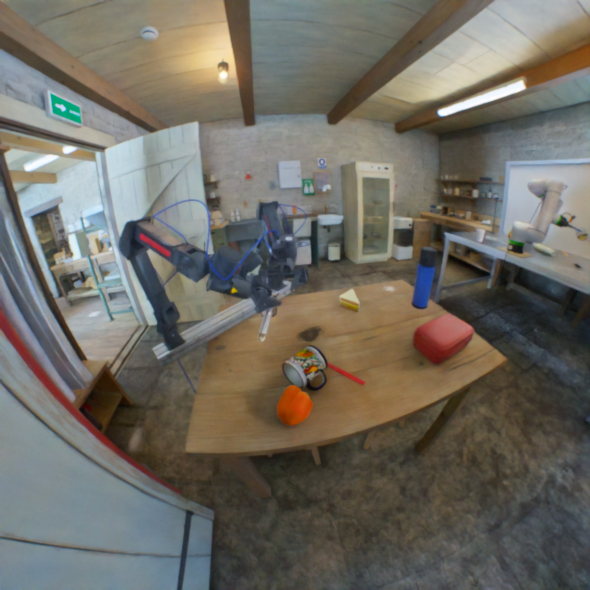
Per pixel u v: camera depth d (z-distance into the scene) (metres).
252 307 0.882
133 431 0.948
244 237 3.111
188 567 0.304
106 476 0.246
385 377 0.526
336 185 3.534
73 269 2.530
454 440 0.799
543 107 1.208
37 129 0.618
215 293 2.119
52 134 0.730
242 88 1.621
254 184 3.320
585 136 0.962
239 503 0.656
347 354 0.633
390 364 0.568
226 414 0.452
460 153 2.949
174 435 0.984
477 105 1.485
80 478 0.192
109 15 0.498
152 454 0.835
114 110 1.280
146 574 0.194
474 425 0.834
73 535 0.132
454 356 0.540
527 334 1.370
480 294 2.240
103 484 0.230
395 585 0.310
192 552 0.353
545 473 0.447
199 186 1.697
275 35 1.014
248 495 0.698
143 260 0.530
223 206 3.373
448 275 2.901
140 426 0.998
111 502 0.225
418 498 0.586
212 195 3.147
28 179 1.758
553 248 1.310
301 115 2.920
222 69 1.265
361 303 0.916
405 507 0.566
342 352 0.644
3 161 0.475
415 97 1.963
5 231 0.166
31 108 0.544
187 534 0.377
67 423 0.215
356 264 3.598
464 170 3.010
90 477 0.212
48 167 1.972
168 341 0.622
